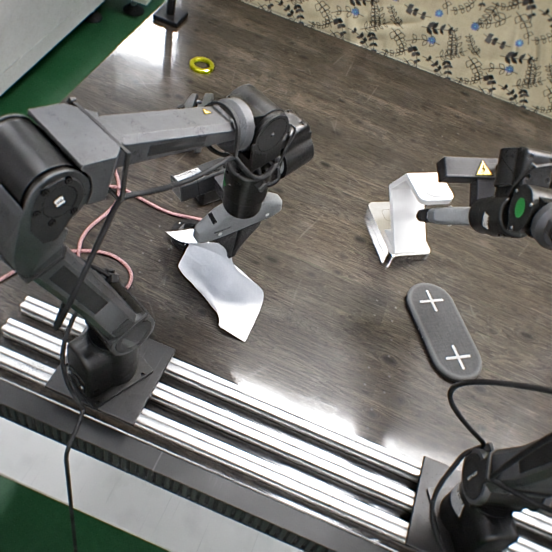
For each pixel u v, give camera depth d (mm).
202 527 1353
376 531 848
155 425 860
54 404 876
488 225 857
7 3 2080
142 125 598
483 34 1467
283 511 846
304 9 1568
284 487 854
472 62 1519
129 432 869
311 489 850
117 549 1515
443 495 866
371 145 1351
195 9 1545
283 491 859
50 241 558
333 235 1169
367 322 1061
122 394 872
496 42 1469
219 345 980
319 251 1138
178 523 1348
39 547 1486
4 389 876
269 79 1427
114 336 753
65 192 531
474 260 1198
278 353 991
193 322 996
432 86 1535
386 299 1099
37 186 507
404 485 897
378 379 997
